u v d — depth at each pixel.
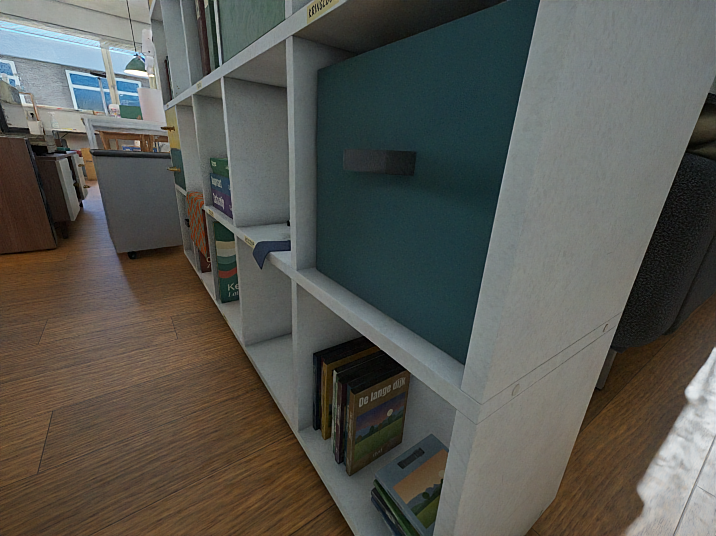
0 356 0.978
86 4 5.115
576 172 0.242
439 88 0.294
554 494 0.583
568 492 0.661
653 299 0.795
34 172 1.773
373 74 0.363
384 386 0.569
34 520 0.570
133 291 1.436
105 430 0.745
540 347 0.314
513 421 0.333
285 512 0.595
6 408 0.795
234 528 0.567
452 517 0.324
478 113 0.266
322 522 0.582
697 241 0.745
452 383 0.296
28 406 0.803
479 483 0.329
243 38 0.591
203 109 1.027
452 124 0.288
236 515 0.587
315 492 0.631
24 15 4.934
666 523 0.618
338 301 0.447
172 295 1.417
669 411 0.899
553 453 0.483
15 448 0.696
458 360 0.326
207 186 1.100
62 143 3.006
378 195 0.388
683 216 0.728
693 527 0.615
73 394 0.845
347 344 0.662
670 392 0.975
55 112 5.404
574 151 0.230
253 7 0.534
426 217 0.330
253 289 0.916
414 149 0.330
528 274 0.248
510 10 0.235
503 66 0.244
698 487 0.692
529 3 0.224
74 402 0.820
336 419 0.585
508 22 0.237
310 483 0.648
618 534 0.594
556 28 0.187
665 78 0.285
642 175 0.332
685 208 0.722
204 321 1.220
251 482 0.644
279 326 1.007
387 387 0.575
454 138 0.289
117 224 1.712
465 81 0.272
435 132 0.305
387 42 0.445
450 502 0.323
